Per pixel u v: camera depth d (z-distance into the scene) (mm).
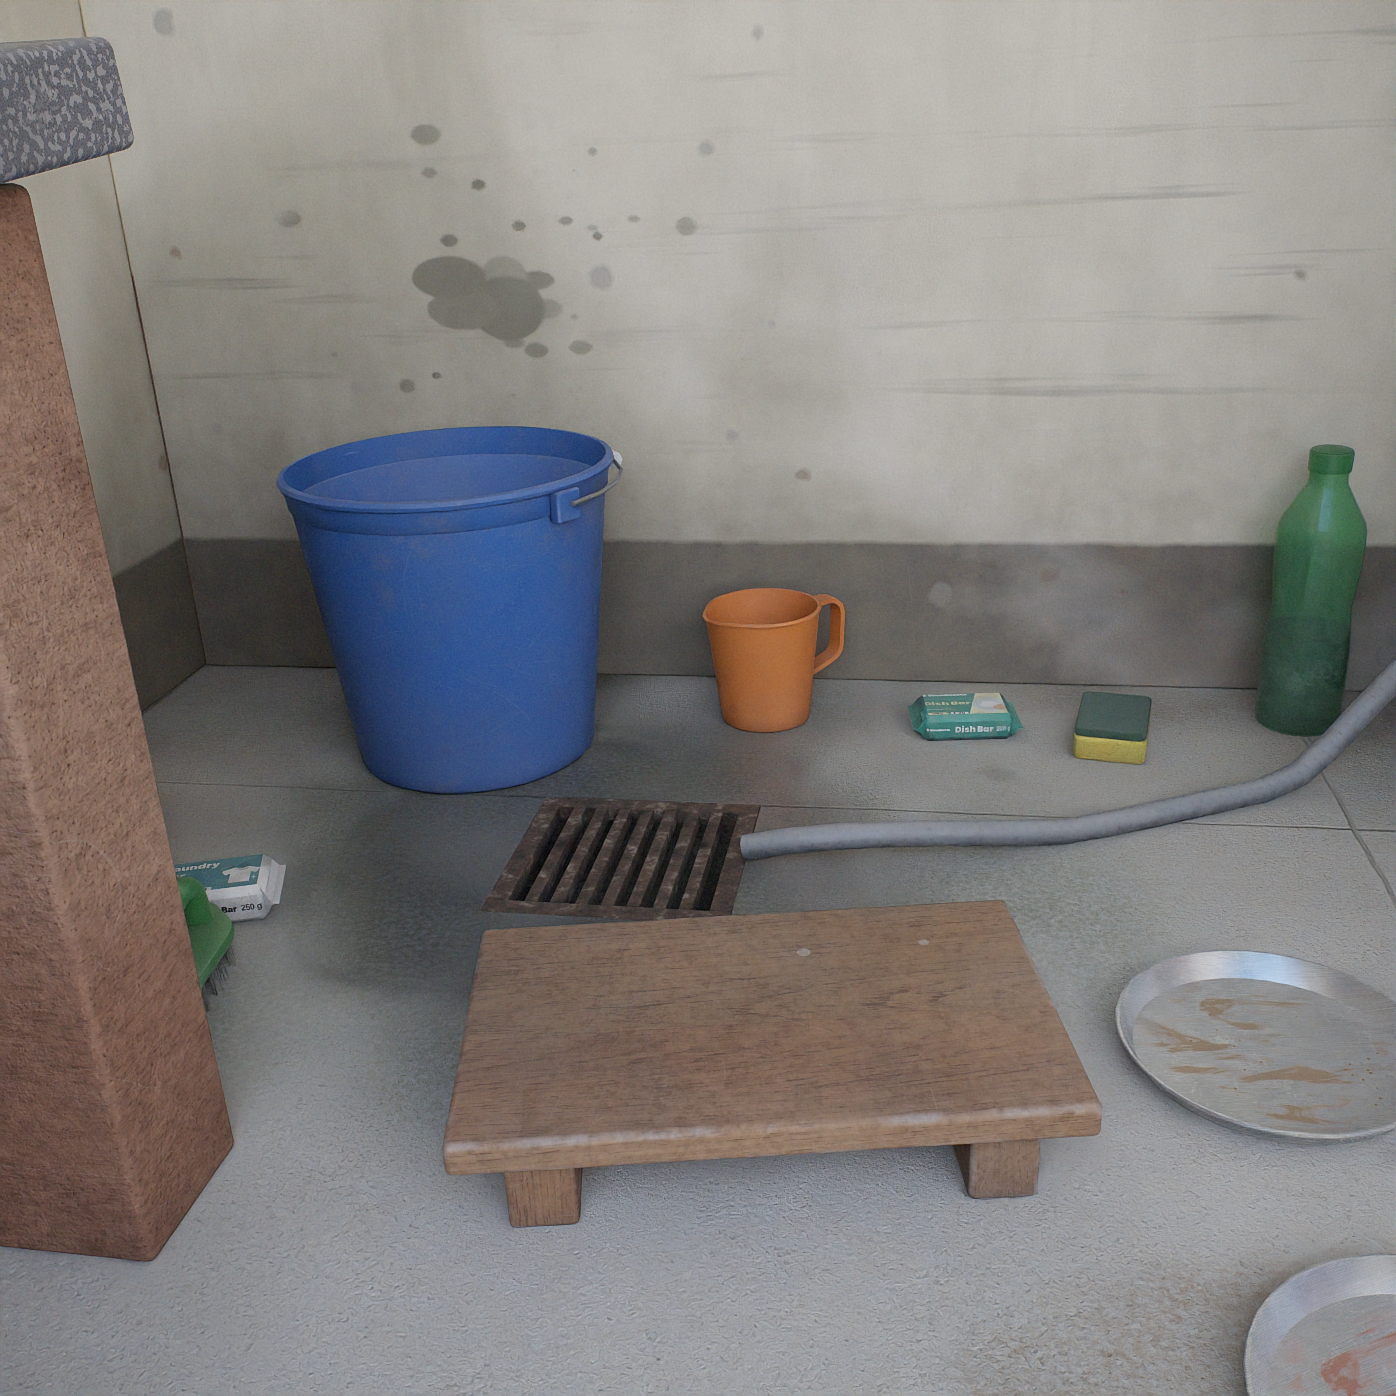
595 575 1298
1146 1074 856
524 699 1264
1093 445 1368
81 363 1391
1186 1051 897
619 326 1402
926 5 1244
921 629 1472
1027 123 1267
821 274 1349
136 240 1453
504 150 1355
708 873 1284
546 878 1142
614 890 1119
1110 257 1298
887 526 1435
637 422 1437
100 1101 725
